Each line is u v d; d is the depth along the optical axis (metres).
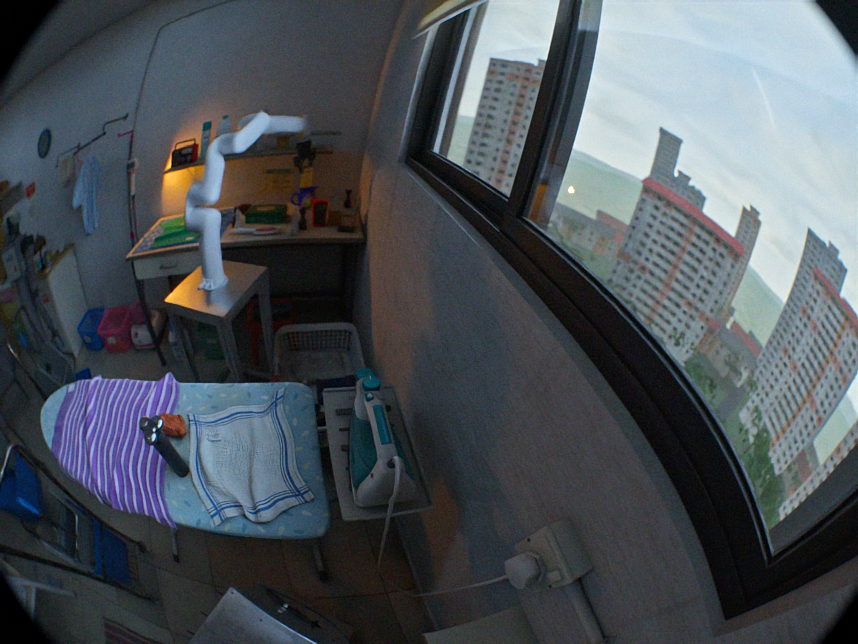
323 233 1.413
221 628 0.188
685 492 0.179
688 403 0.203
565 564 0.243
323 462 1.385
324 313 2.254
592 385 0.289
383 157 1.155
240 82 1.052
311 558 0.979
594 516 0.260
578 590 0.234
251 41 0.864
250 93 1.139
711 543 0.122
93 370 1.094
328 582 0.906
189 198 0.797
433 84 0.781
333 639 0.355
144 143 0.929
